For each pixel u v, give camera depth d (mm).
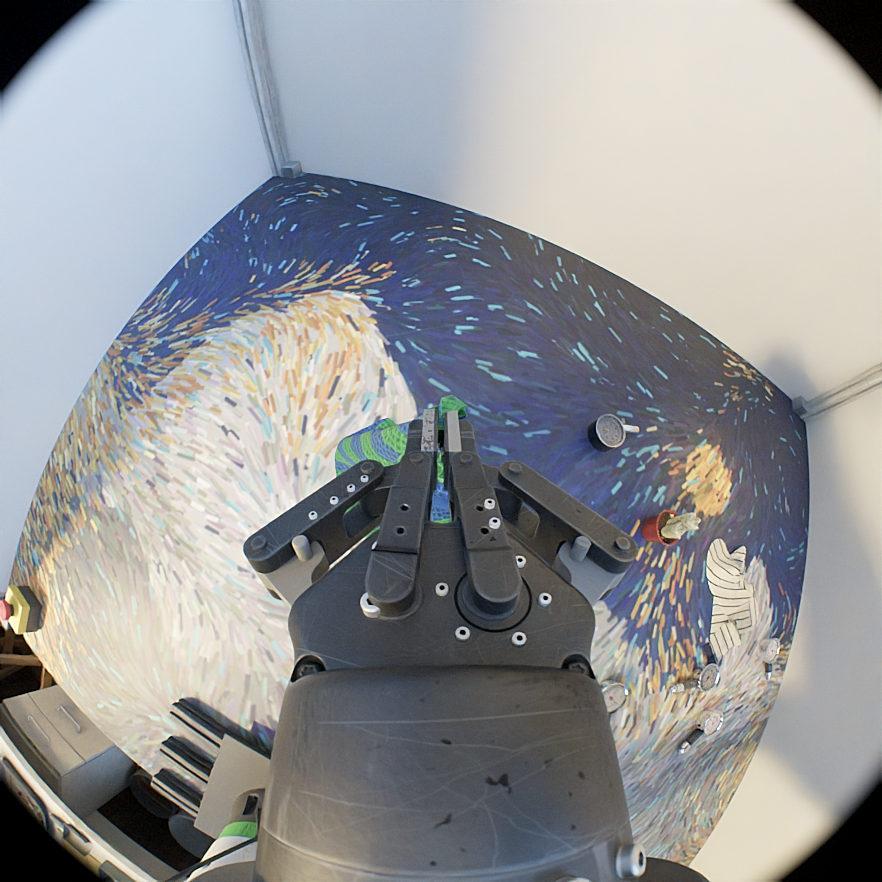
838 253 278
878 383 354
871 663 191
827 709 228
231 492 419
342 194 642
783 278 403
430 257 589
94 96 160
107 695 274
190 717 280
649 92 278
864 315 311
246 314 513
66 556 336
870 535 313
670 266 548
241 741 280
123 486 395
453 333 536
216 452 434
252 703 327
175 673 319
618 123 352
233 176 551
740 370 607
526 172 516
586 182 482
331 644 67
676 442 518
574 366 541
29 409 314
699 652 399
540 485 115
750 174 296
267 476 433
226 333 498
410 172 605
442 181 603
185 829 480
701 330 626
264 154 589
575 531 98
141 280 477
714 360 601
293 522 98
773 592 441
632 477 488
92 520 367
